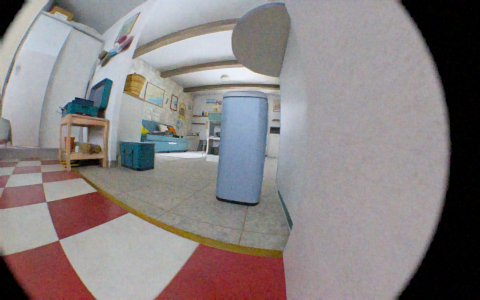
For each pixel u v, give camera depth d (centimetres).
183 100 533.5
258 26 43.6
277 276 21.5
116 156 128.4
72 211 31.9
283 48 55.1
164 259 27.1
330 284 6.4
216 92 556.7
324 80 17.8
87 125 127.3
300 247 20.2
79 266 12.9
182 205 63.4
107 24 136.4
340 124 14.1
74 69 109.4
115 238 29.4
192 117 618.1
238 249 33.8
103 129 120.0
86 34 101.5
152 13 144.6
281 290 16.7
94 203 44.8
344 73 11.1
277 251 31.2
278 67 75.2
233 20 165.3
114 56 122.3
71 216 28.9
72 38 81.8
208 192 86.1
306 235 19.6
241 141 68.5
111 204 49.2
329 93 16.7
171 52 277.9
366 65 6.3
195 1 129.4
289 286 16.1
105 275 15.0
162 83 398.3
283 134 76.4
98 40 128.3
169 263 26.0
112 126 114.7
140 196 65.7
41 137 79.7
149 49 236.2
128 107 135.3
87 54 120.9
